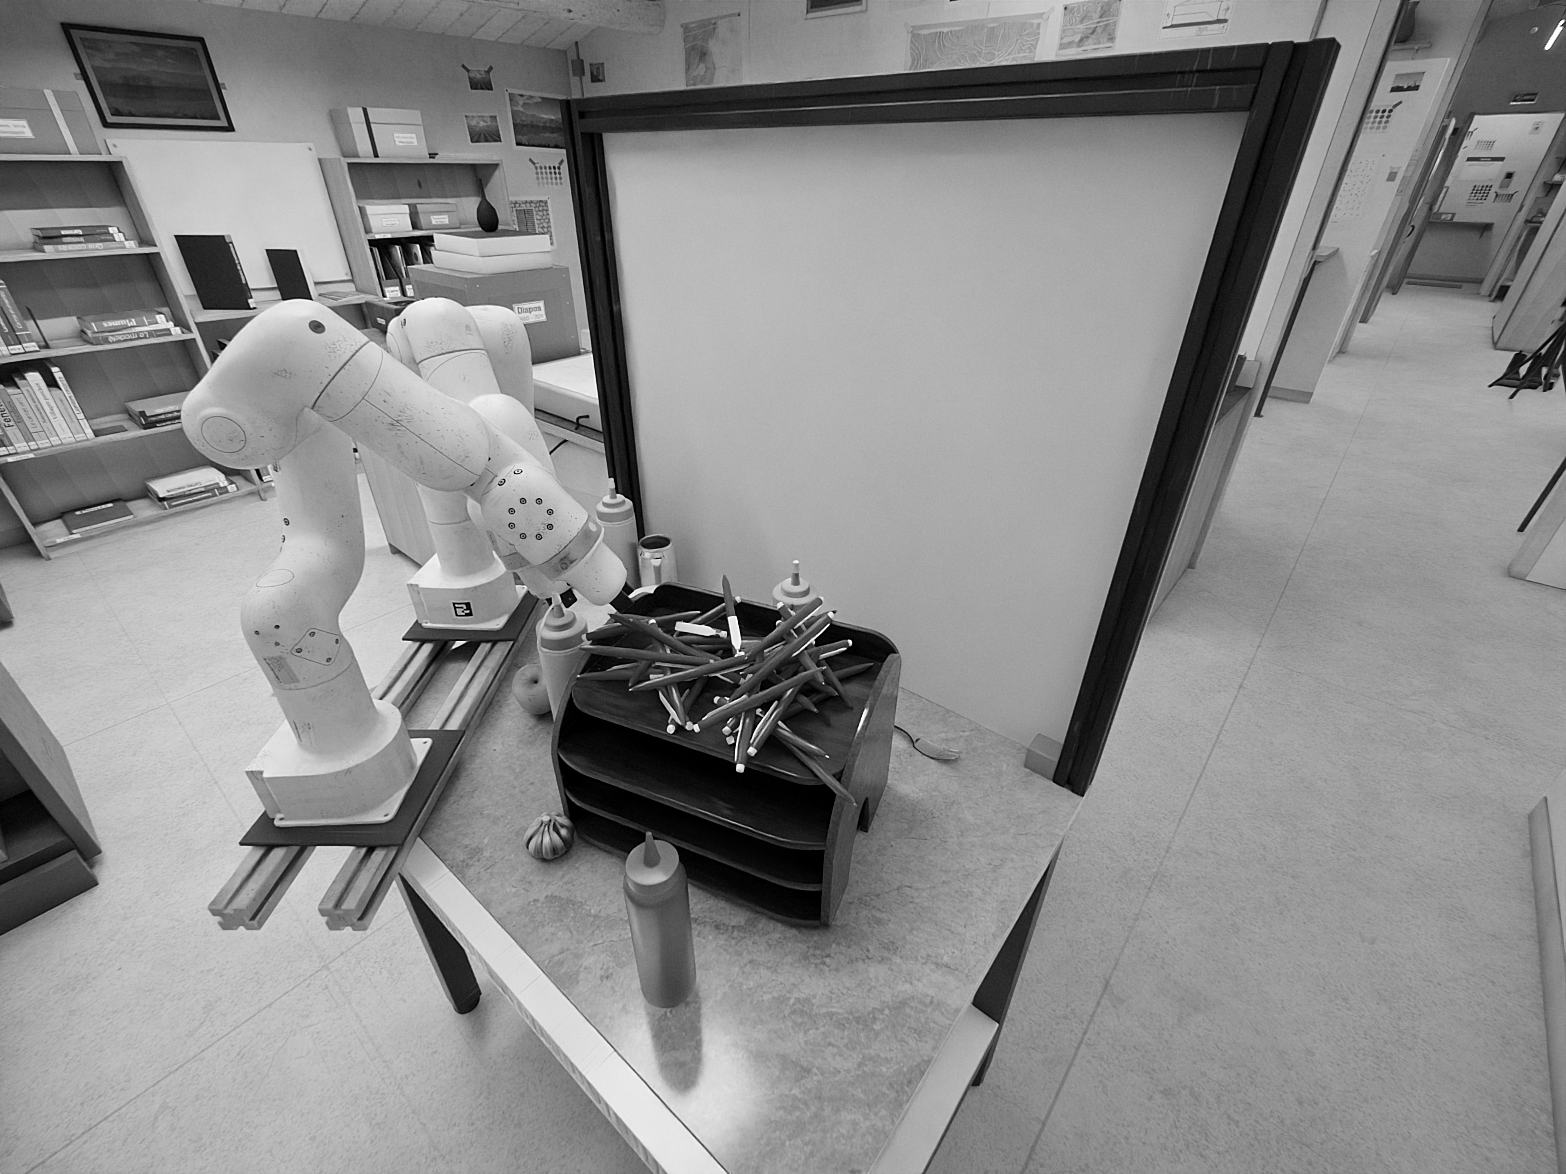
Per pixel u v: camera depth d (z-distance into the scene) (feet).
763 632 2.758
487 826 2.719
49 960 4.765
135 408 9.854
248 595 2.195
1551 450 13.571
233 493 10.885
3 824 5.262
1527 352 20.757
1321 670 7.587
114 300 9.791
